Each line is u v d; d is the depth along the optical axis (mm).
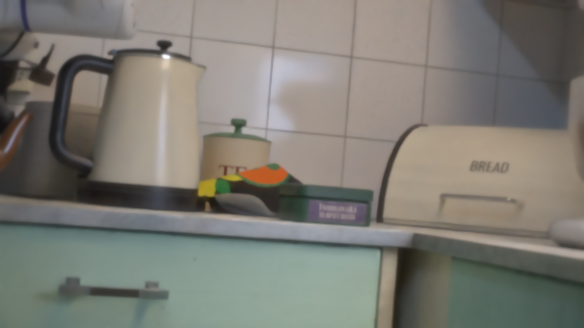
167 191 1178
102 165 1184
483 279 944
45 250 996
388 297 1105
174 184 1185
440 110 1670
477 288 955
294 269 1071
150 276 1026
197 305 1040
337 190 1136
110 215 1001
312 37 1606
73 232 1004
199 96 1551
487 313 929
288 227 1054
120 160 1172
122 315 1017
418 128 1509
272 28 1587
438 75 1670
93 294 969
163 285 1030
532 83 1721
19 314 988
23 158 1361
